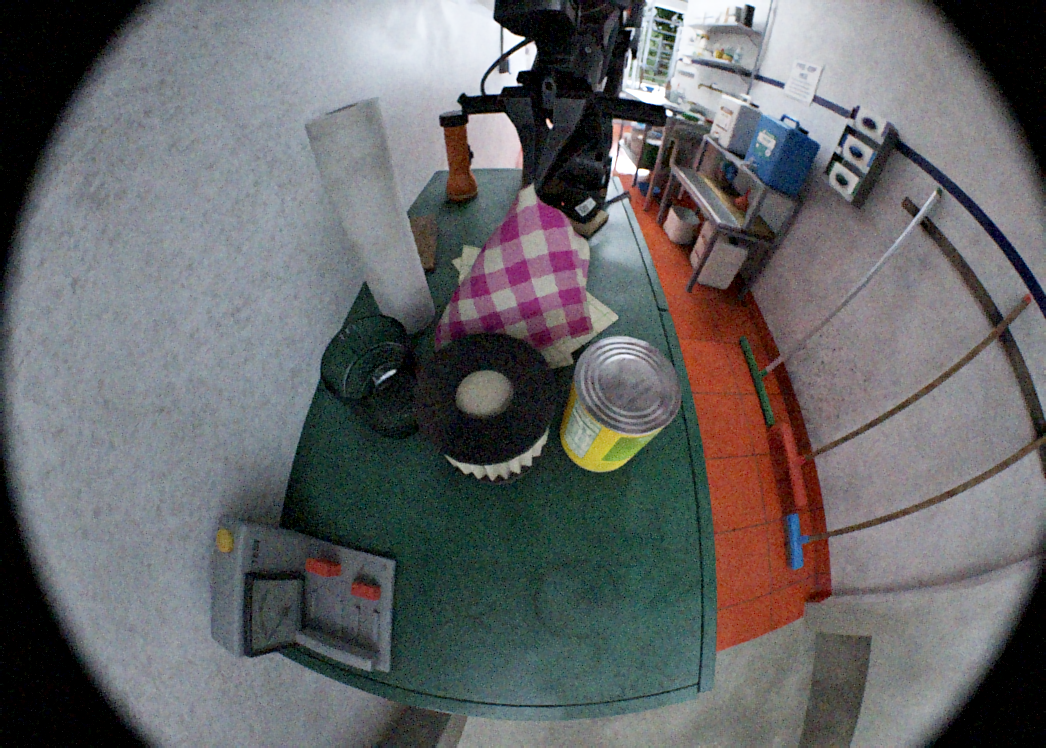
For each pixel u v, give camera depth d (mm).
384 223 219
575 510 246
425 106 459
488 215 482
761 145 988
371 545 218
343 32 162
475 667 168
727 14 807
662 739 515
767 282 1455
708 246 1412
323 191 259
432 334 341
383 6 191
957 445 299
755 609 798
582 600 205
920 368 498
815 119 750
